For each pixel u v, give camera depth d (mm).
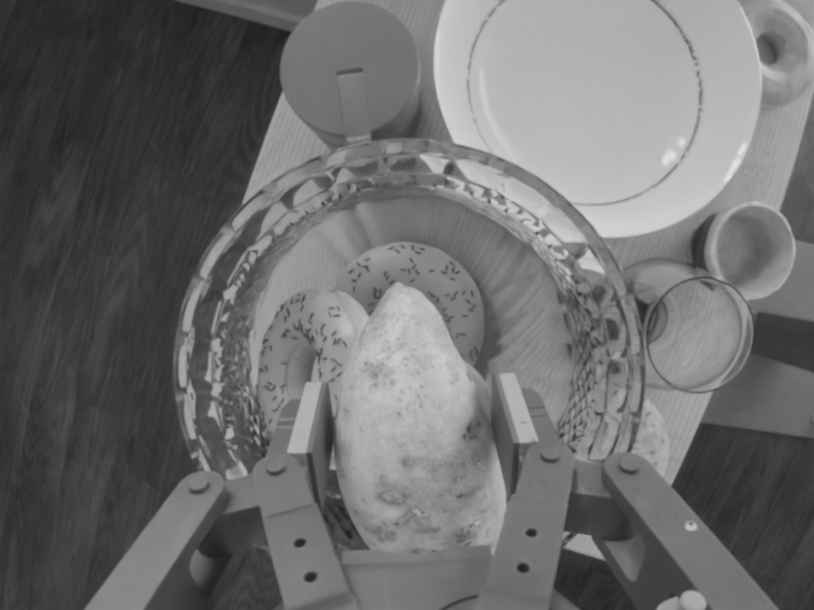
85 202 1226
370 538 164
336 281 346
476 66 420
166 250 1228
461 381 163
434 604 96
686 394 459
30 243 1243
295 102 332
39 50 1195
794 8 420
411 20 439
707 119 403
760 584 1245
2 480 1311
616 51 424
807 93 428
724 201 441
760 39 425
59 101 1205
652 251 449
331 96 330
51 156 1219
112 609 94
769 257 406
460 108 400
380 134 347
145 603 95
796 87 395
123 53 1188
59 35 1189
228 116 1193
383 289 341
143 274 1236
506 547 101
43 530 1319
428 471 151
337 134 333
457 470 155
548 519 106
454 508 156
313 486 144
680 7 392
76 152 1216
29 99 1208
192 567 127
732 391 1189
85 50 1190
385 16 324
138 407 1269
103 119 1205
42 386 1277
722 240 435
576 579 1262
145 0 1173
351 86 329
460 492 156
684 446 464
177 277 1233
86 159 1216
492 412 175
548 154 435
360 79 329
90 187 1222
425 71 443
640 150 431
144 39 1183
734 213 404
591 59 426
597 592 1263
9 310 1262
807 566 1235
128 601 96
